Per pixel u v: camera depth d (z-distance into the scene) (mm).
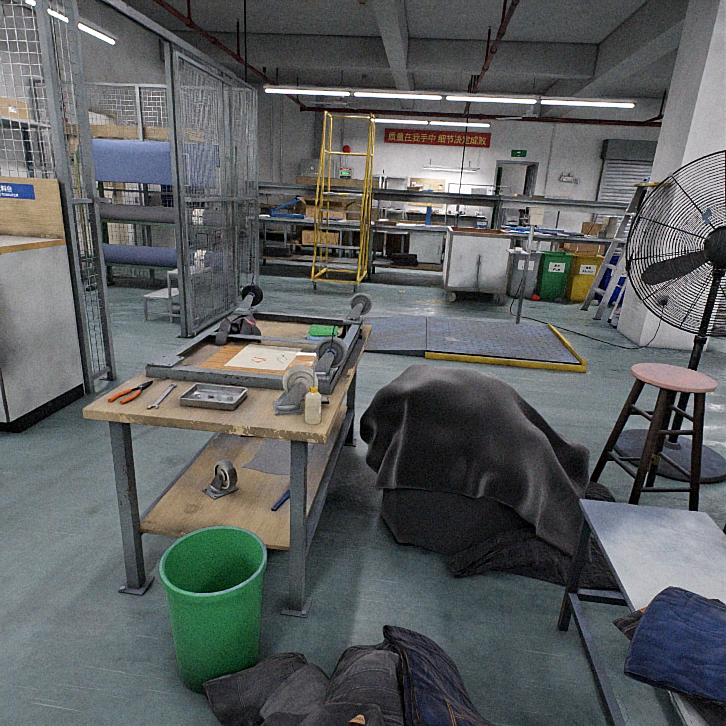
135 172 5336
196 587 1407
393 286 7170
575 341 4845
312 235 9630
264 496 1768
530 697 1335
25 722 1202
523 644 1494
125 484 1488
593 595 1497
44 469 2235
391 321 5060
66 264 2758
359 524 1990
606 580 1751
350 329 2228
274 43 8042
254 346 2031
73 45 2662
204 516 1643
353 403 2546
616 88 10336
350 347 2005
